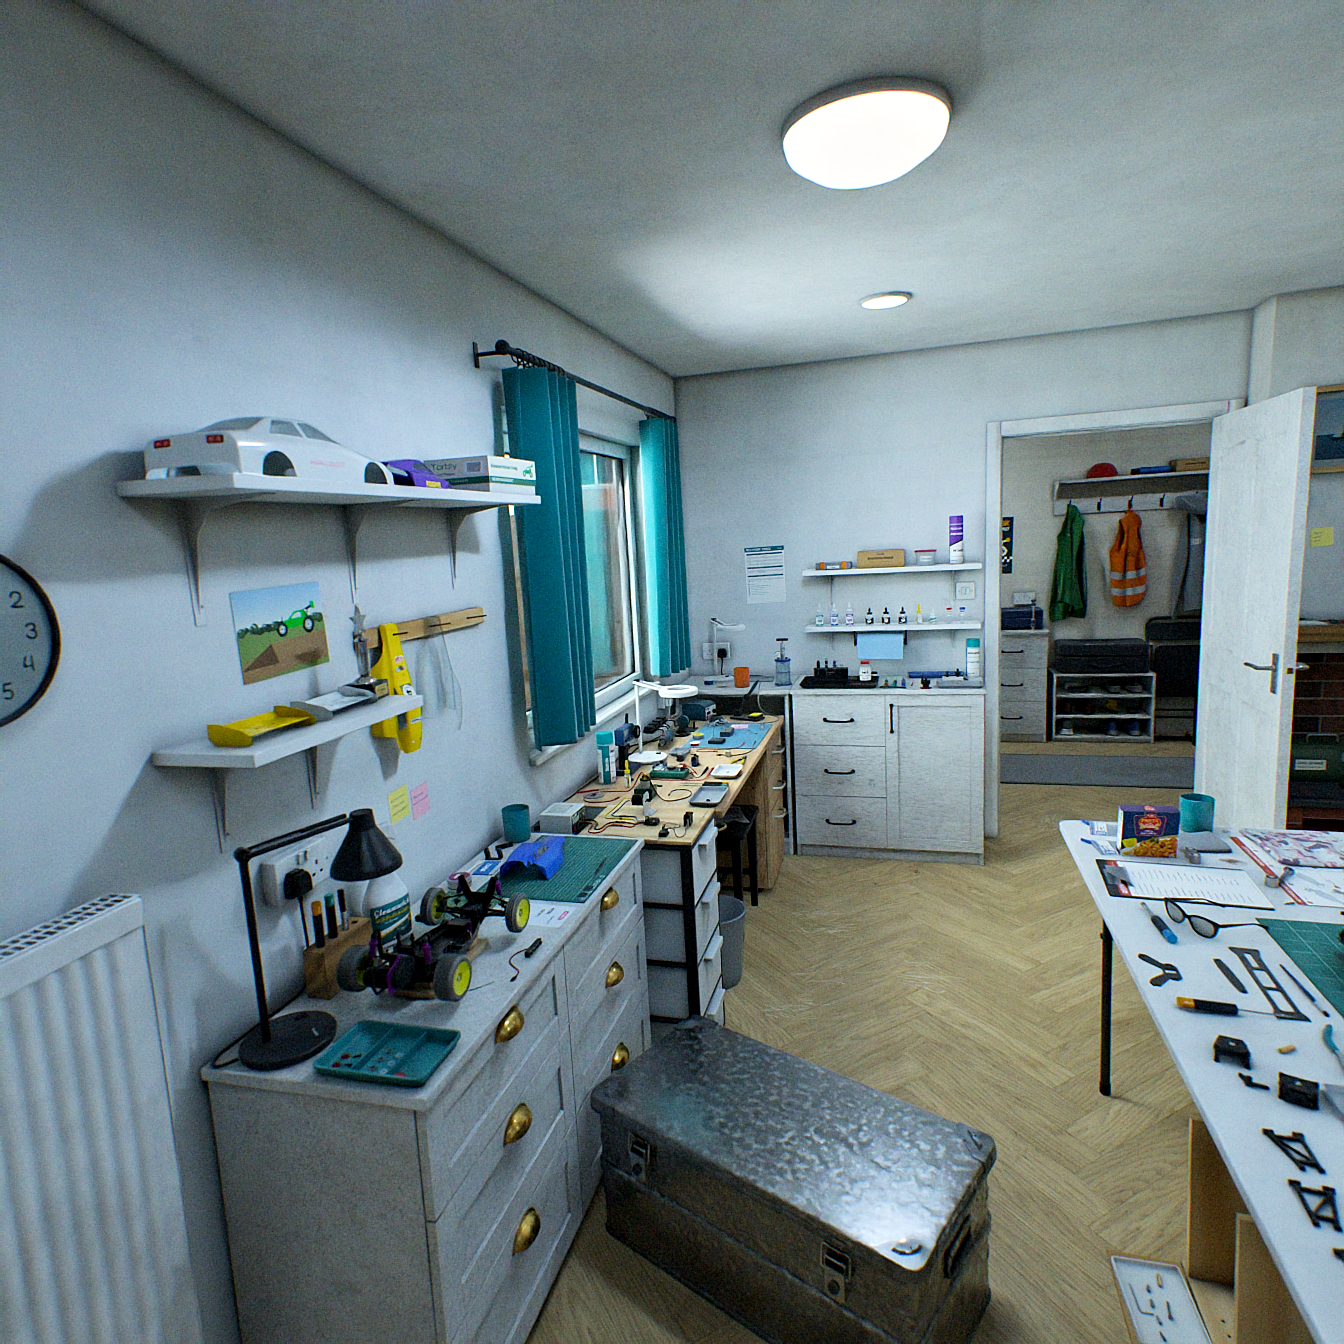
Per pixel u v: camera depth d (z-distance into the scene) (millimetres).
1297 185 2302
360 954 1612
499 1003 1598
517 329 2676
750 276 2763
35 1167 1126
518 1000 1676
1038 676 6049
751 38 1448
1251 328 3727
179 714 1436
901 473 4210
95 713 1293
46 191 1238
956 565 4025
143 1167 1275
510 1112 1642
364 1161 1407
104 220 1322
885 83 1599
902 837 4097
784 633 4505
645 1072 2061
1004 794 5046
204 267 1501
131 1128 1257
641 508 3936
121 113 1356
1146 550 6109
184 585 1448
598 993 2099
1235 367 3766
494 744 2502
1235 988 1601
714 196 2097
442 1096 1407
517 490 2199
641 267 2609
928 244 2557
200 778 1477
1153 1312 1771
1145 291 3286
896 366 4134
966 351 4040
